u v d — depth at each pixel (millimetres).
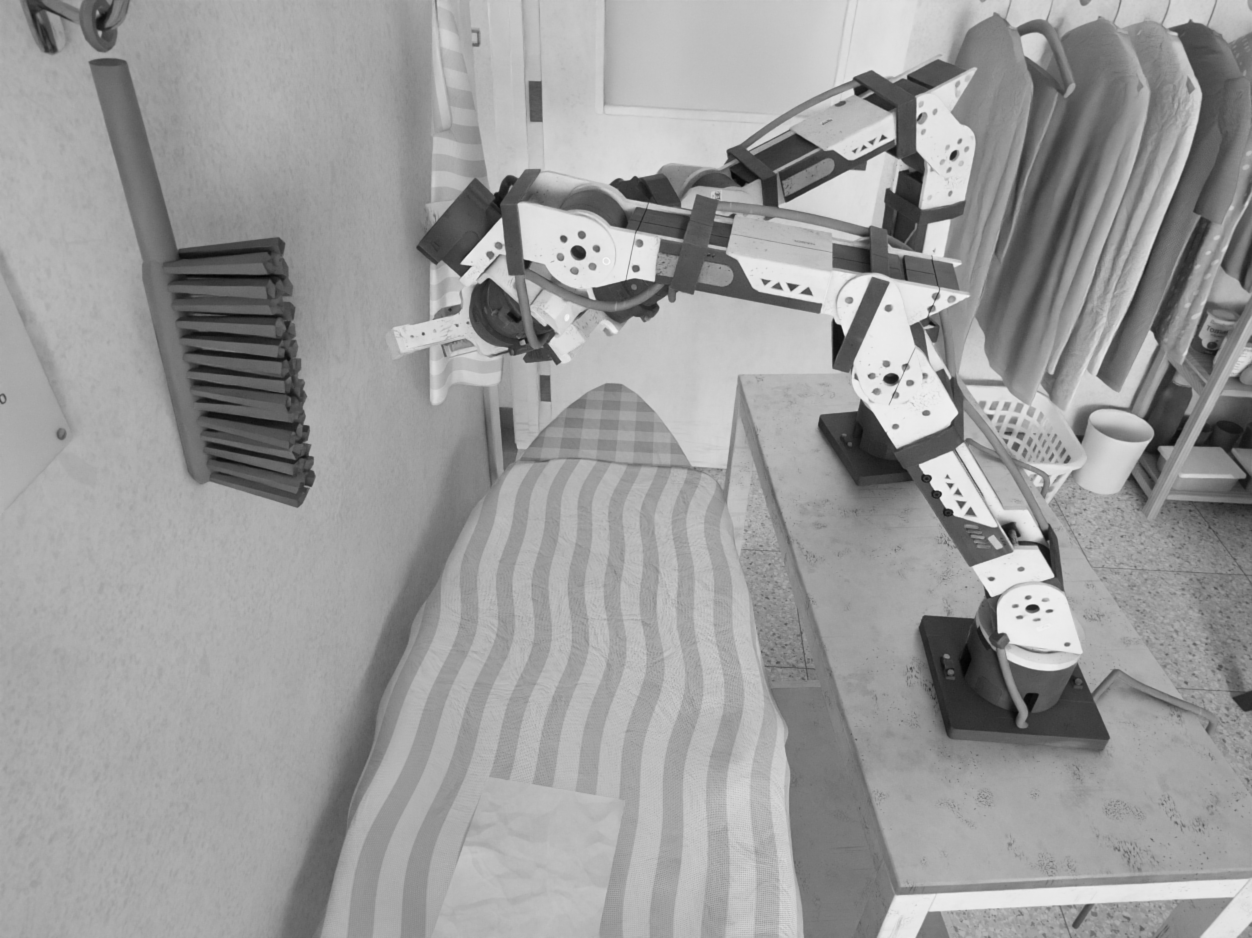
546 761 819
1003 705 829
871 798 770
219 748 615
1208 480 2478
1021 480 775
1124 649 916
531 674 898
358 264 852
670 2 1915
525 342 759
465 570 1009
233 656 628
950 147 894
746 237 643
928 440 682
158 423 517
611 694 881
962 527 730
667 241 624
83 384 448
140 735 516
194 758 581
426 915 705
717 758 823
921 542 1035
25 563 413
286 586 716
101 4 403
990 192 1769
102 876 487
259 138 630
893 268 640
